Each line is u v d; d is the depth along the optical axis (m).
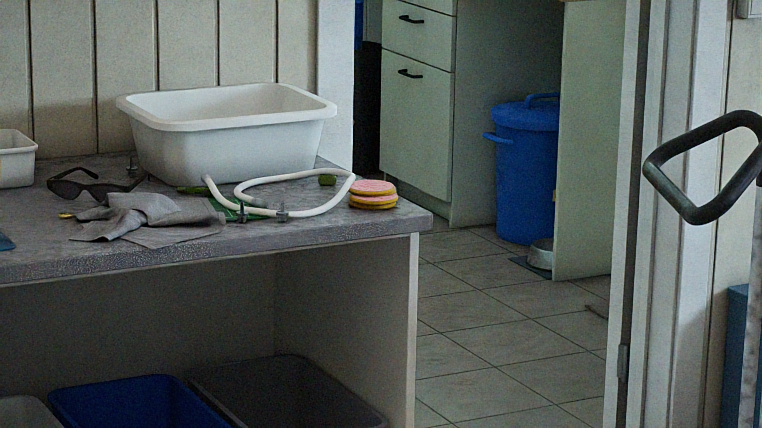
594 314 5.248
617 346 4.171
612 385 4.203
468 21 5.926
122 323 3.334
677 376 3.999
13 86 3.146
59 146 3.213
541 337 5.044
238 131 3.019
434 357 4.870
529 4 6.018
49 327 3.269
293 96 3.230
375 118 6.759
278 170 3.086
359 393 3.172
